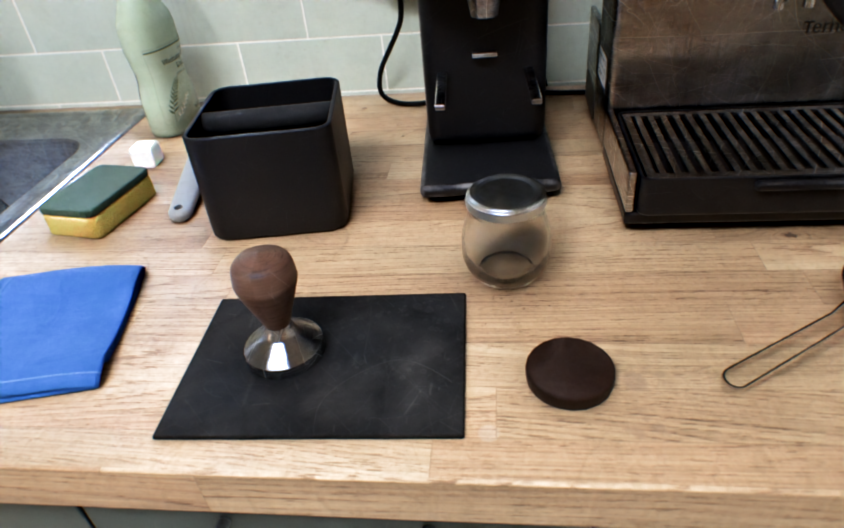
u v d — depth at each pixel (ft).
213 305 1.670
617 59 1.927
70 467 1.267
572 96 2.653
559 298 1.577
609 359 1.336
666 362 1.370
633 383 1.329
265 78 2.875
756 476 1.126
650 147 1.791
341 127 1.976
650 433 1.221
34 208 2.190
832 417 1.216
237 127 1.894
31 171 2.809
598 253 1.720
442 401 1.314
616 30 1.881
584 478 1.151
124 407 1.392
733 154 1.928
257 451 1.263
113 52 2.871
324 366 1.428
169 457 1.268
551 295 1.590
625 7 1.837
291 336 1.420
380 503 1.228
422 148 2.357
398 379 1.376
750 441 1.187
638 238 1.763
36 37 2.864
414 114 2.634
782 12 1.805
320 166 1.787
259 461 1.242
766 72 1.907
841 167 1.627
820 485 1.101
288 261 1.319
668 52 1.900
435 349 1.444
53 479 1.289
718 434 1.206
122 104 3.021
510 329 1.498
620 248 1.731
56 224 2.006
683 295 1.548
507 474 1.172
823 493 1.089
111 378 1.471
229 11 2.712
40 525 1.669
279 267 1.296
